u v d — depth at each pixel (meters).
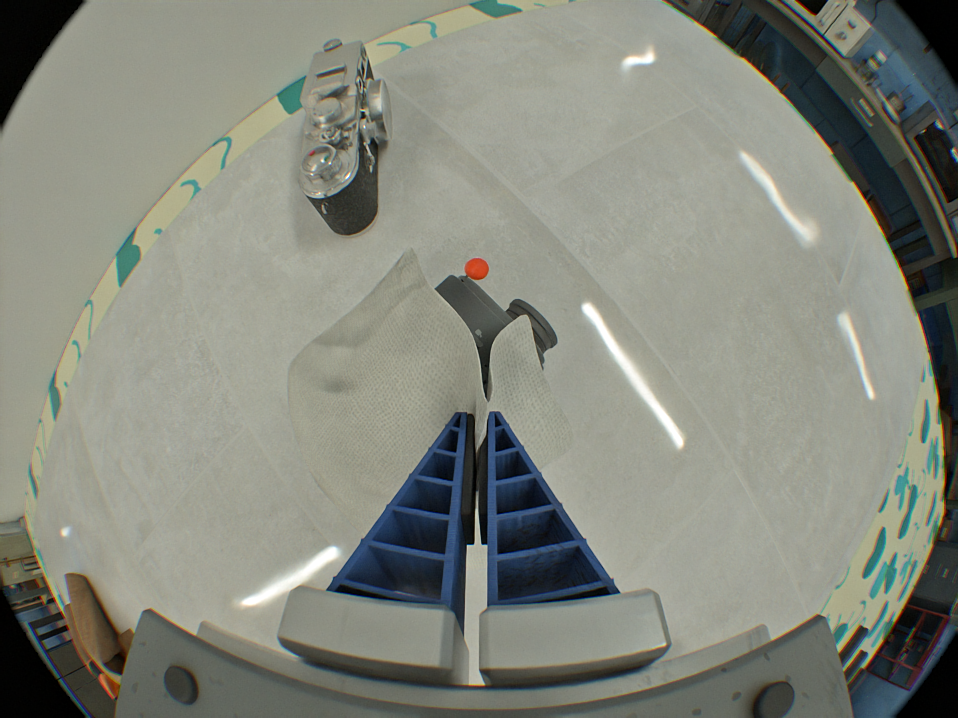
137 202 0.175
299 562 0.166
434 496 0.073
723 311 0.196
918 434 0.195
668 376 0.189
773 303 0.200
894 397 0.197
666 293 0.196
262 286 0.187
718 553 0.174
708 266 0.200
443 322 0.107
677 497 0.179
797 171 0.224
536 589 0.062
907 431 0.193
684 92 0.227
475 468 0.088
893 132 0.385
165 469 0.167
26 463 0.132
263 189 0.197
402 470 0.114
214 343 0.181
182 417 0.173
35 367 0.131
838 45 0.376
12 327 0.083
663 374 0.189
